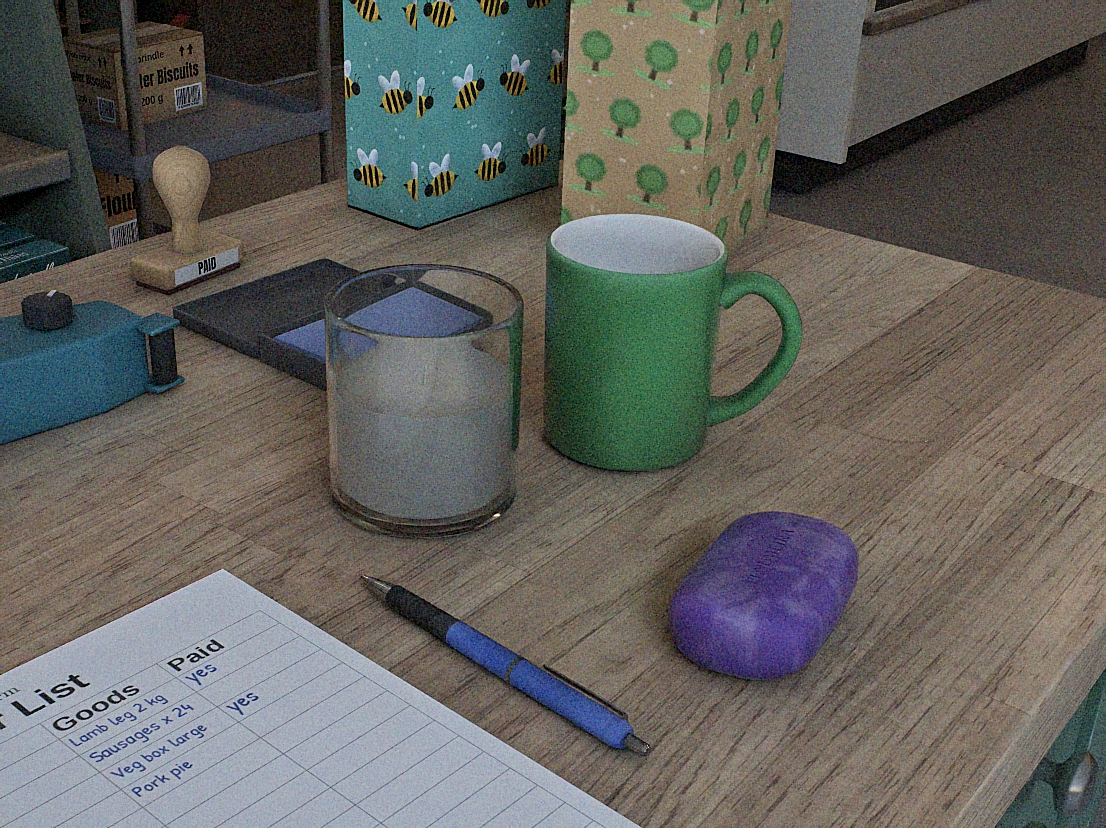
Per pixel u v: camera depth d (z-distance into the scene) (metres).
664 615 0.543
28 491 0.607
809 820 0.446
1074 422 0.703
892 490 0.636
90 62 2.478
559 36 0.962
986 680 0.514
